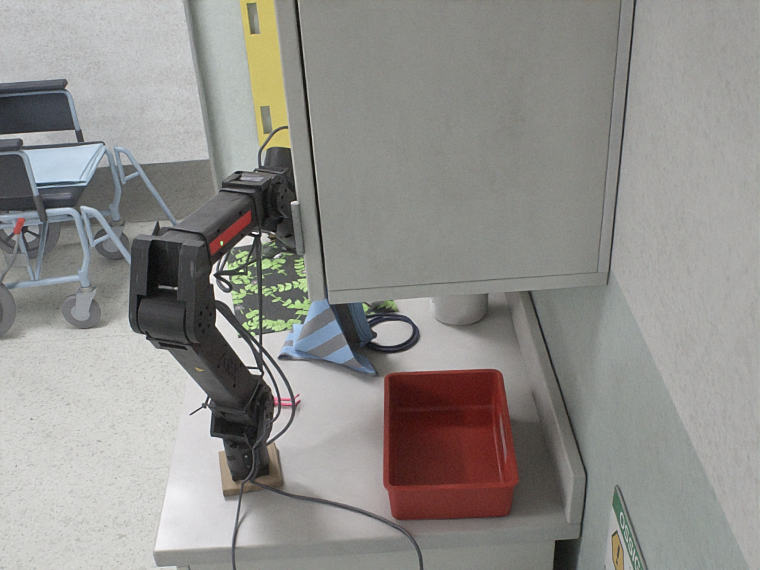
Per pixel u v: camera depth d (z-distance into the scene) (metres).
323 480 1.338
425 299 1.703
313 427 1.433
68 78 3.539
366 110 0.893
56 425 2.864
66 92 3.297
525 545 1.268
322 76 0.872
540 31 0.854
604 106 0.899
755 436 0.640
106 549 2.437
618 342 0.996
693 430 0.771
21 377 3.077
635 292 0.917
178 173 3.787
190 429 1.446
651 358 0.878
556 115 0.903
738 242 0.647
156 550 1.247
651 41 0.807
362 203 0.951
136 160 3.748
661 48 0.782
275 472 1.338
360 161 0.924
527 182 0.944
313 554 1.256
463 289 1.017
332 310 1.511
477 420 1.419
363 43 0.855
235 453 1.301
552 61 0.871
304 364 1.565
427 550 1.267
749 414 0.648
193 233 1.078
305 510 1.292
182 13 3.414
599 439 1.116
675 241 0.784
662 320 0.836
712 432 0.725
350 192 0.944
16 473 2.696
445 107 0.894
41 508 2.574
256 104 3.672
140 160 3.748
